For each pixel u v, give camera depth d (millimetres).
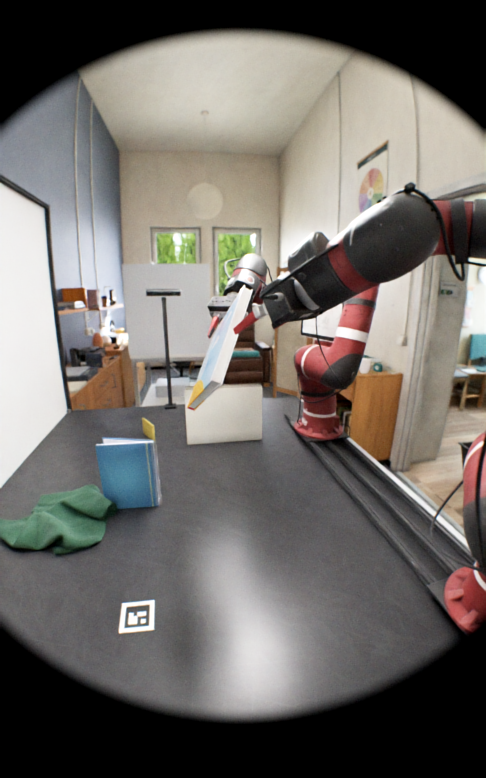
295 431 1350
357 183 2678
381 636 488
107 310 4107
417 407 2215
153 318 2881
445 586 541
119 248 4844
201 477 1009
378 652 457
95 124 3346
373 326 2618
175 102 3379
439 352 2237
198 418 1209
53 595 562
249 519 817
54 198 2426
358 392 2221
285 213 4935
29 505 836
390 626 505
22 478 967
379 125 2229
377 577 620
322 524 793
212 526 790
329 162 3208
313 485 965
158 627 517
